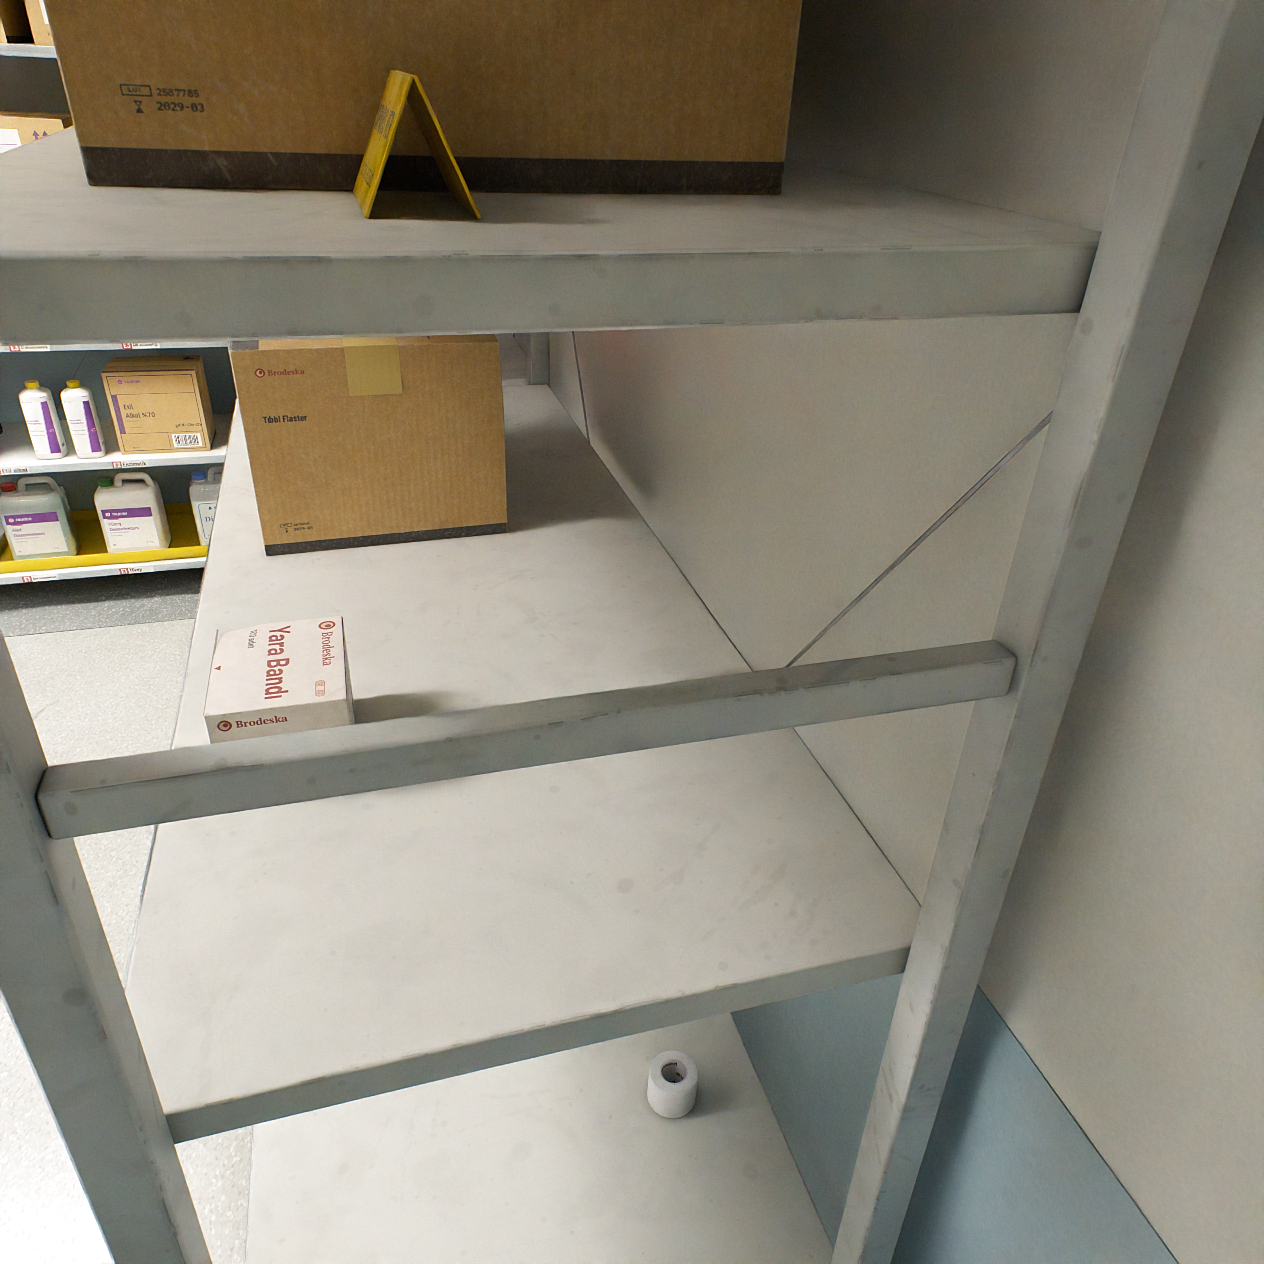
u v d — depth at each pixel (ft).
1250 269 1.162
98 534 11.566
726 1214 2.612
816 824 2.108
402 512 3.174
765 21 1.395
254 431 2.905
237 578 2.976
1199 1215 1.412
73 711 9.325
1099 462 1.240
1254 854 1.247
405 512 3.177
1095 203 1.379
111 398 10.171
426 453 3.101
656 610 2.901
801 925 1.860
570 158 1.415
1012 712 1.443
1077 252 1.196
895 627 2.022
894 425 1.940
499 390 3.074
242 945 1.772
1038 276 1.197
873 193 1.582
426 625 2.775
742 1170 2.715
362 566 3.076
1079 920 1.578
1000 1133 1.861
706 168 1.473
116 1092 1.304
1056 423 1.284
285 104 1.292
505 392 4.712
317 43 1.268
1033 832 1.664
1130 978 1.484
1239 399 1.194
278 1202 2.600
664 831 2.070
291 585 2.950
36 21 8.561
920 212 1.395
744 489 2.723
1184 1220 1.441
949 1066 1.890
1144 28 1.272
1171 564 1.318
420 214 1.202
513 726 1.218
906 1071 1.883
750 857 2.013
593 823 2.084
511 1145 2.751
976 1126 1.939
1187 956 1.372
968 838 1.587
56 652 10.197
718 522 2.949
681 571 3.348
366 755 1.172
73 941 1.170
